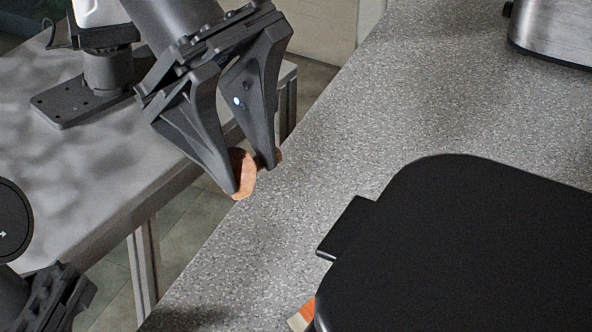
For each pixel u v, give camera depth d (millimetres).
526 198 656
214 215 2427
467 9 1447
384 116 1259
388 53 1362
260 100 720
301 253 1080
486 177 671
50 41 1359
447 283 600
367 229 634
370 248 621
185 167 1209
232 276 1054
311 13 2824
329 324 576
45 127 1232
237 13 688
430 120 1254
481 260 614
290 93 1352
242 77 726
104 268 2294
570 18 1286
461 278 603
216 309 1020
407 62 1347
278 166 1186
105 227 1118
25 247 650
